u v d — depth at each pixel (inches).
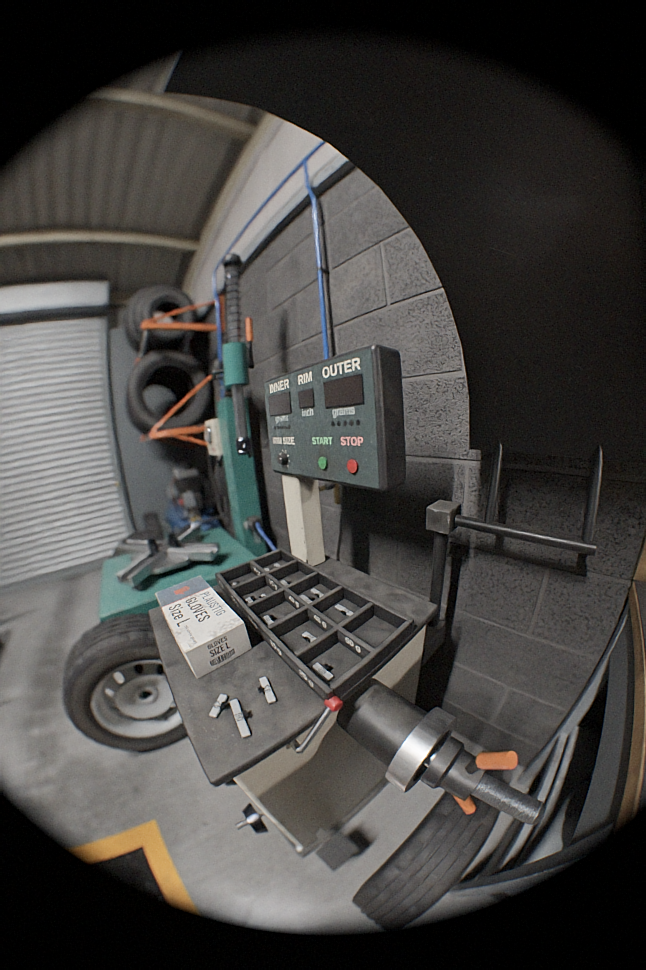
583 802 7.69
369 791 23.32
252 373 55.75
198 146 39.20
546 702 20.65
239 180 45.75
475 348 18.72
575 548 14.63
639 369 10.57
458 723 30.60
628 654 10.51
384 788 24.34
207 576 42.82
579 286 10.84
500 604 24.74
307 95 5.44
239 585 24.63
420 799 21.87
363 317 31.36
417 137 7.56
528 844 7.54
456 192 10.23
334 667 16.24
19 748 17.67
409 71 3.96
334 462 21.52
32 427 68.05
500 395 18.94
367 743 12.94
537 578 21.45
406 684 21.95
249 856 14.80
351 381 18.29
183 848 14.07
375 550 38.10
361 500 38.33
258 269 46.93
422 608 21.39
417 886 6.70
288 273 40.12
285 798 12.82
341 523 42.73
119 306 85.34
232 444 52.12
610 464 15.51
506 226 10.81
